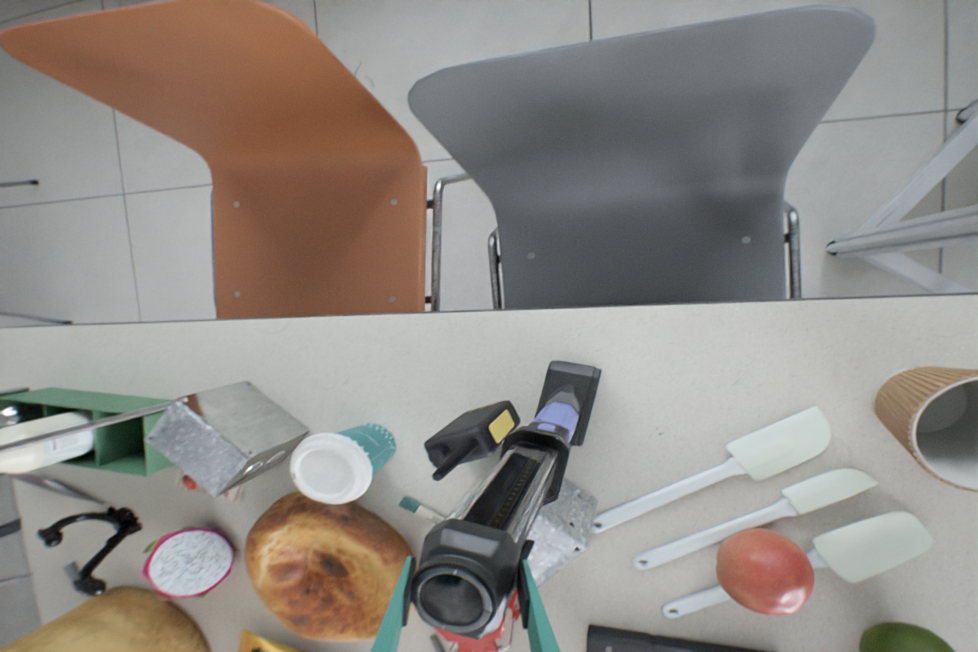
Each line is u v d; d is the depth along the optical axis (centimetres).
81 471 74.1
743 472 51.0
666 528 54.4
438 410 59.1
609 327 53.3
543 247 83.3
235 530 68.5
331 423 62.7
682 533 54.1
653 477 54.1
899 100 105.9
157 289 157.9
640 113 55.4
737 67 46.9
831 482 48.9
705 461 52.6
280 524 60.6
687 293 79.0
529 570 23.6
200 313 155.0
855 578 48.8
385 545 58.4
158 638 67.6
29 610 192.0
